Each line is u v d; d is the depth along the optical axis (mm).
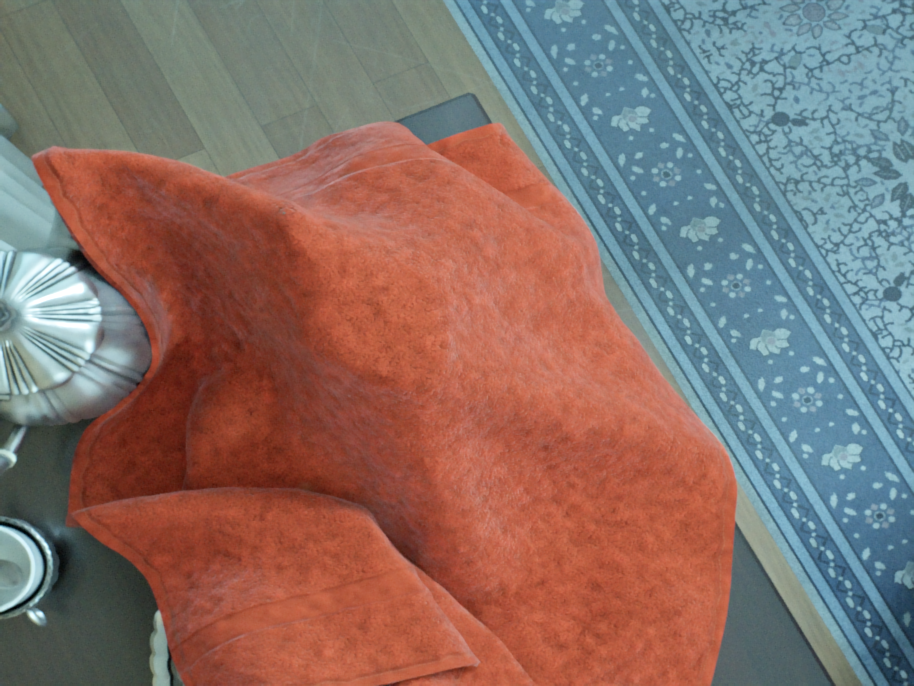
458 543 916
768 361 1694
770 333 1699
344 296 846
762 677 945
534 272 929
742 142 1731
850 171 1726
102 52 1752
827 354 1695
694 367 1693
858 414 1685
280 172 982
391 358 847
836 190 1723
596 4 1755
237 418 937
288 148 1735
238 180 987
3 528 903
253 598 884
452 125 997
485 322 888
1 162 1427
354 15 1758
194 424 938
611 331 966
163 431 963
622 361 961
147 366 916
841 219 1718
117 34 1755
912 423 1684
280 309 868
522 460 922
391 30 1756
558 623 933
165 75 1748
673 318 1701
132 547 920
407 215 900
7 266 849
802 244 1713
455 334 862
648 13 1753
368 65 1750
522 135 1737
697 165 1727
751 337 1698
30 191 1534
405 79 1747
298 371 898
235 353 944
